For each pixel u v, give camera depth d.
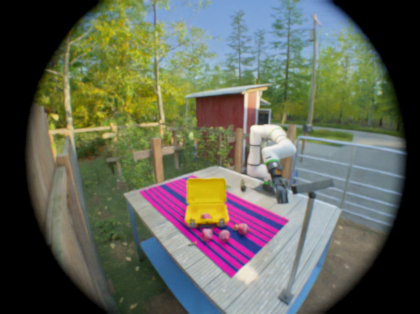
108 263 1.788
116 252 1.970
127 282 1.580
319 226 1.168
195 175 2.156
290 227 1.178
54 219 0.516
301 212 1.355
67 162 1.102
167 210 1.388
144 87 10.492
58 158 1.056
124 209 2.926
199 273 0.829
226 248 0.997
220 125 4.944
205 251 0.974
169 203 1.495
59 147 5.969
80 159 5.911
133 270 1.736
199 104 5.504
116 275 1.645
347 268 1.666
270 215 1.323
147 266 1.806
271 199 1.574
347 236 2.193
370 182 3.958
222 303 0.674
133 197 1.591
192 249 0.991
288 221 1.243
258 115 4.628
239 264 0.881
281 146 1.151
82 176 4.359
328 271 1.679
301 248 0.592
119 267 1.754
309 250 0.956
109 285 1.512
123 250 2.014
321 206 1.428
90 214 2.707
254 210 1.394
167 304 1.395
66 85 6.671
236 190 1.754
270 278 0.792
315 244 0.999
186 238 1.083
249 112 4.385
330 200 3.215
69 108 6.994
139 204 1.473
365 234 2.166
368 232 2.202
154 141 1.903
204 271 0.842
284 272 0.821
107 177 4.342
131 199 1.553
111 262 1.808
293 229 1.155
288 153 1.137
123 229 2.406
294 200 1.548
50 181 0.779
